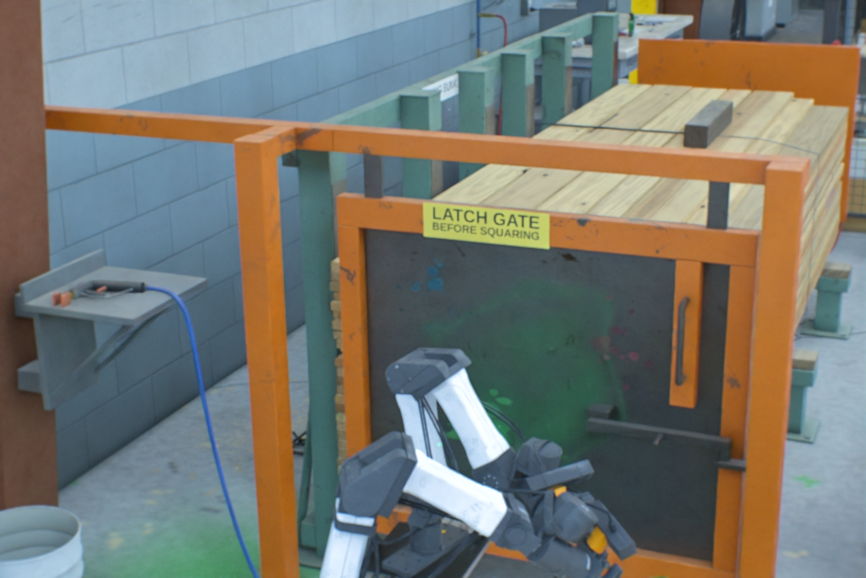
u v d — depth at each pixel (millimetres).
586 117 5522
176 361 5072
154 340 4917
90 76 4395
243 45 5274
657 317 3291
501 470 2395
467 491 2040
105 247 4575
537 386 3478
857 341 5718
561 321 3395
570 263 3337
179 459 4704
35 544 3625
